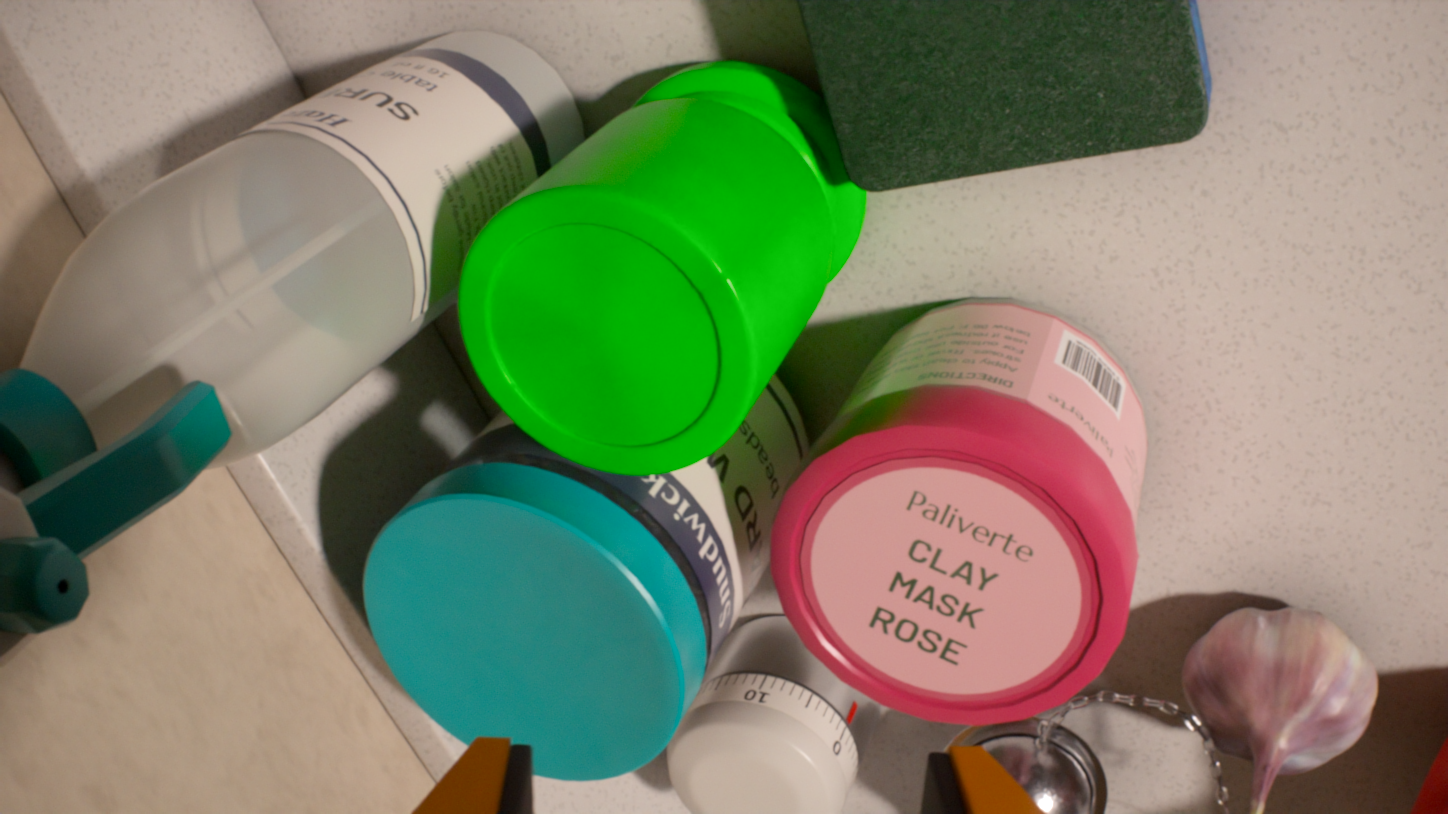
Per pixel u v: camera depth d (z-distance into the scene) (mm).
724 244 306
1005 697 363
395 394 448
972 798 117
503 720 382
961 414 331
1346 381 374
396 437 443
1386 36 325
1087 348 382
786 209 334
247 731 386
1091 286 387
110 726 347
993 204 385
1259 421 389
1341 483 389
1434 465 376
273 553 411
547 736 379
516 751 123
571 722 373
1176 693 446
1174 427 399
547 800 461
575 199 304
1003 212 385
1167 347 388
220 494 399
